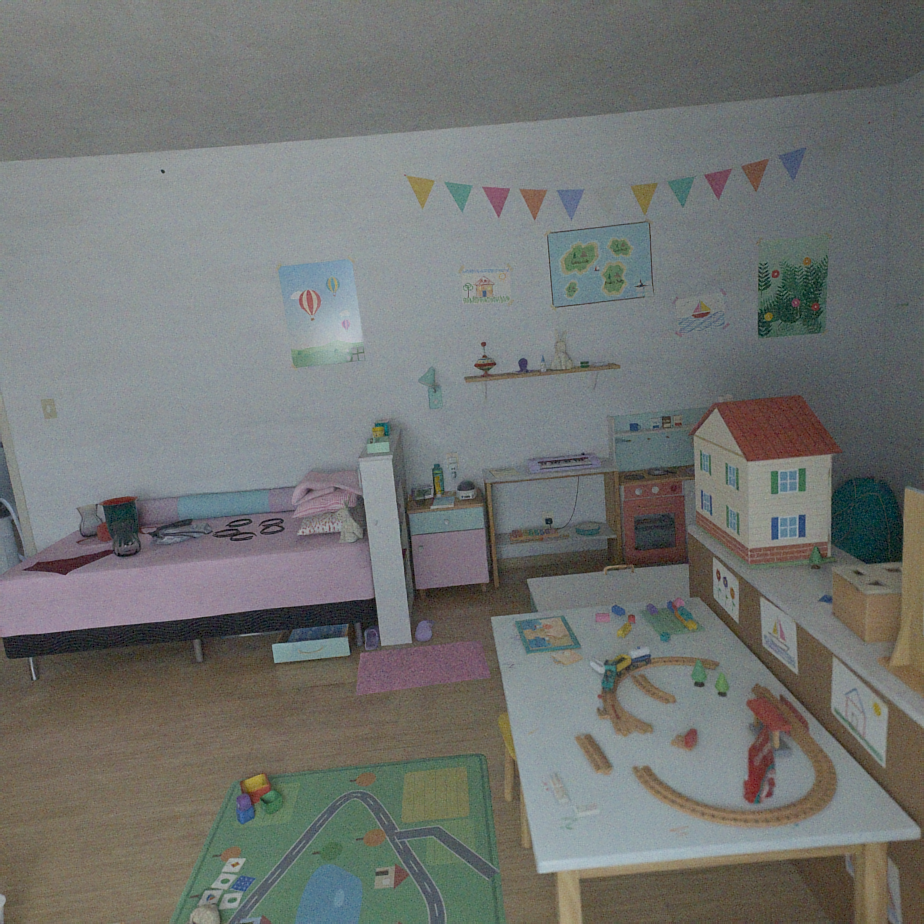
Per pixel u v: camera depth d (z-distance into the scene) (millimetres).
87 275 4339
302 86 3307
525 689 2095
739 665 2127
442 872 2228
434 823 2442
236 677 3616
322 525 3877
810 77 3958
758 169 4347
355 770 2768
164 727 3218
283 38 2759
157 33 2631
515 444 4634
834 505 4502
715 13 2918
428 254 4385
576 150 4302
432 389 4523
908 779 1508
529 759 1771
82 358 4431
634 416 4595
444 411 4575
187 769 2889
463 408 4576
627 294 4475
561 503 4722
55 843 2544
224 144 4181
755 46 3360
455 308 4453
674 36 3122
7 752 3150
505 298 4451
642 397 4605
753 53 3456
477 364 4376
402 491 4193
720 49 3349
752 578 2182
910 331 4344
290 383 4505
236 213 4300
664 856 1450
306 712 3224
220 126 3822
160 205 4277
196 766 2903
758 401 2375
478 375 4525
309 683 3483
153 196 4266
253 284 4382
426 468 4643
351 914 2107
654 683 2067
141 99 3314
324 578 3725
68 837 2567
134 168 4234
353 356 4485
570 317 4490
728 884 2101
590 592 3063
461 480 4667
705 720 1870
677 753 1746
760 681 2033
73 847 2514
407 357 4501
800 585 2102
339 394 4530
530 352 4523
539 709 1985
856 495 4326
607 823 1535
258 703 3343
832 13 3061
